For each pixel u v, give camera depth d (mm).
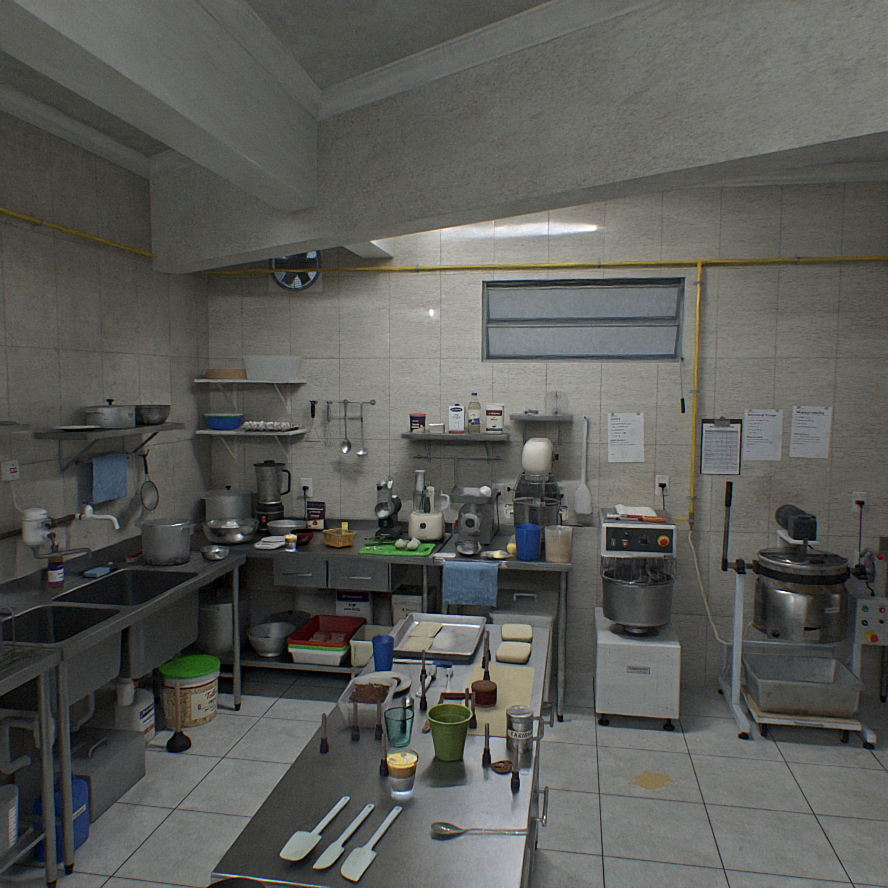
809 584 3773
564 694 4435
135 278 4112
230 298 4895
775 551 4075
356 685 2219
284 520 4722
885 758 3696
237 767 3584
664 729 3993
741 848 2978
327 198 3256
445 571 4011
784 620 3832
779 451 4391
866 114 1896
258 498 4976
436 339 4685
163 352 4403
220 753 3717
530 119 2552
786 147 2024
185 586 3517
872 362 4268
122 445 4022
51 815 2685
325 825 1613
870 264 4228
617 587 3987
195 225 3953
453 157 2782
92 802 3120
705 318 4403
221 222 3794
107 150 3806
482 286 4641
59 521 3488
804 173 4216
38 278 3374
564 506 4282
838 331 4285
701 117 2170
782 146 2031
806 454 4365
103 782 3189
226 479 5004
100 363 3824
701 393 4441
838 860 2906
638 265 4443
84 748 3334
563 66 2456
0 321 3157
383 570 4147
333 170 3220
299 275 4835
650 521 4071
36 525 3200
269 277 4838
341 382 4813
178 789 3389
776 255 4309
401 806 1699
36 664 2548
